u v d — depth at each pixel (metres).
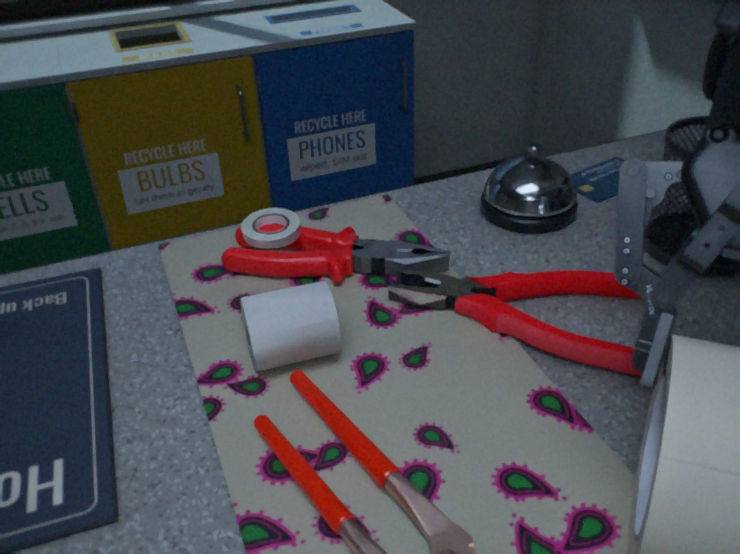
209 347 0.514
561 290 0.548
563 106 2.333
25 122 1.622
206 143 1.800
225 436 0.445
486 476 0.414
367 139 1.961
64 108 1.636
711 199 0.328
